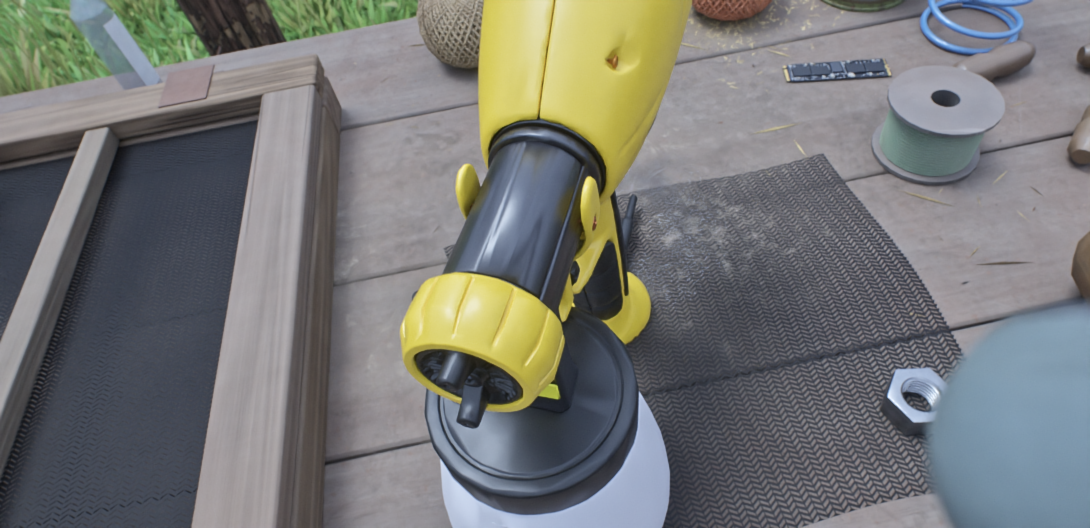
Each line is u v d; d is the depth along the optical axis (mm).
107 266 441
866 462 346
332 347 424
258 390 345
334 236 476
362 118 561
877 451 350
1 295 435
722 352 393
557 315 226
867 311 401
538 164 219
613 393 257
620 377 262
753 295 416
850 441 355
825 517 333
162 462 351
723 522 336
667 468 320
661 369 391
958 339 384
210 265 433
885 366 378
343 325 434
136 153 510
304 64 520
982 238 425
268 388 345
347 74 601
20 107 621
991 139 476
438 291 186
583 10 223
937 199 448
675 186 479
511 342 180
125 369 390
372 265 462
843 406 366
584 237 230
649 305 410
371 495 363
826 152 484
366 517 356
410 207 492
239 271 396
